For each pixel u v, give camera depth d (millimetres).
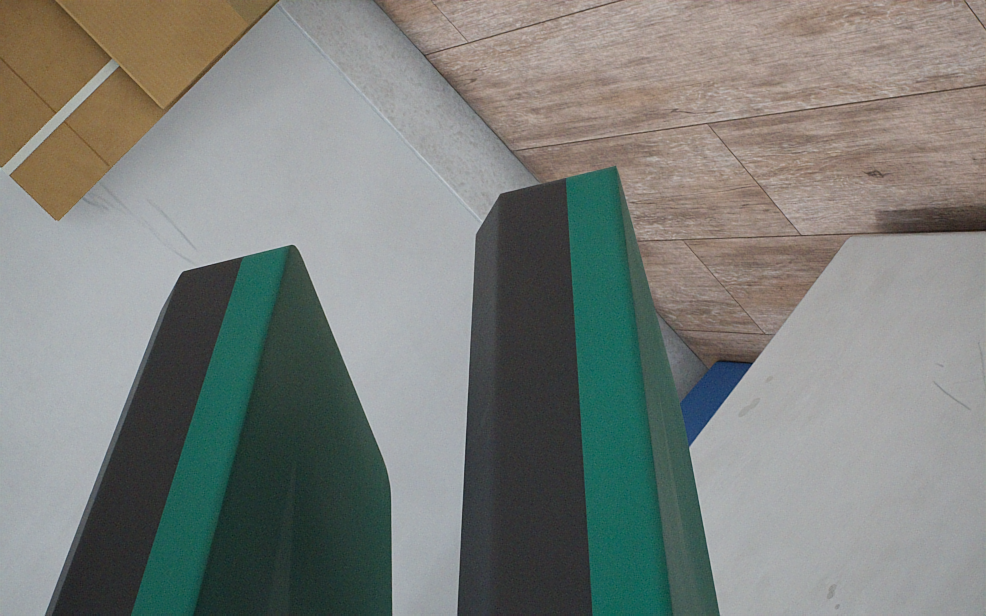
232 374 89
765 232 1983
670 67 1824
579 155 2157
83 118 1973
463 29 2089
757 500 1509
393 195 2227
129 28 1960
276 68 2151
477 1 2003
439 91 2239
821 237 1901
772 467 1532
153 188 2080
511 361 82
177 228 2095
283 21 2154
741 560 1457
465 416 2279
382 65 2202
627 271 87
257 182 2142
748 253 2057
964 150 1577
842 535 1382
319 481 95
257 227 2142
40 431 2021
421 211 2245
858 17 1523
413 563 2247
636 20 1793
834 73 1622
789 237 1952
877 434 1453
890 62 1545
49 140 1963
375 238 2216
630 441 73
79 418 2042
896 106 1595
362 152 2206
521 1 1930
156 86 1982
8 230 2000
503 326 85
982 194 1615
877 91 1597
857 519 1384
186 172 2099
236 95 2127
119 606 72
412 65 2221
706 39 1729
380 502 109
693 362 2426
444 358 2263
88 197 2044
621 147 2059
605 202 95
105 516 79
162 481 81
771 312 2146
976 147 1560
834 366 1584
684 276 2238
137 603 72
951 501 1314
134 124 1995
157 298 2085
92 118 1977
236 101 2127
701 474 1609
